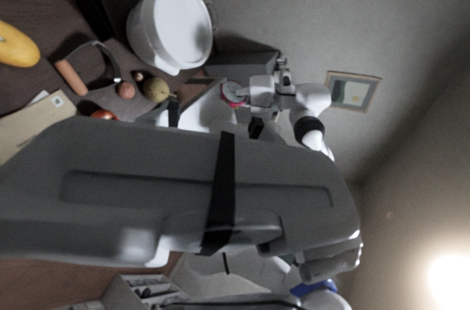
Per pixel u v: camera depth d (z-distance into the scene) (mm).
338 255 83
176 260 2156
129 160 65
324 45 1216
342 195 95
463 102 760
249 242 66
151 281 1636
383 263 1198
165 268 1962
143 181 64
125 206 55
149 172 65
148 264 56
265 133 137
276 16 1202
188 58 392
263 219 55
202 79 895
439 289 590
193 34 378
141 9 276
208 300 69
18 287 671
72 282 913
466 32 698
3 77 203
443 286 575
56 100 272
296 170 97
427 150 1043
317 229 72
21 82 219
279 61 1400
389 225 1337
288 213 73
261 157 94
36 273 721
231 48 1652
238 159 87
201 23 387
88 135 65
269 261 437
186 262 440
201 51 423
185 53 378
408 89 1092
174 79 557
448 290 556
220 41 1629
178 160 74
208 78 877
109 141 67
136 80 425
